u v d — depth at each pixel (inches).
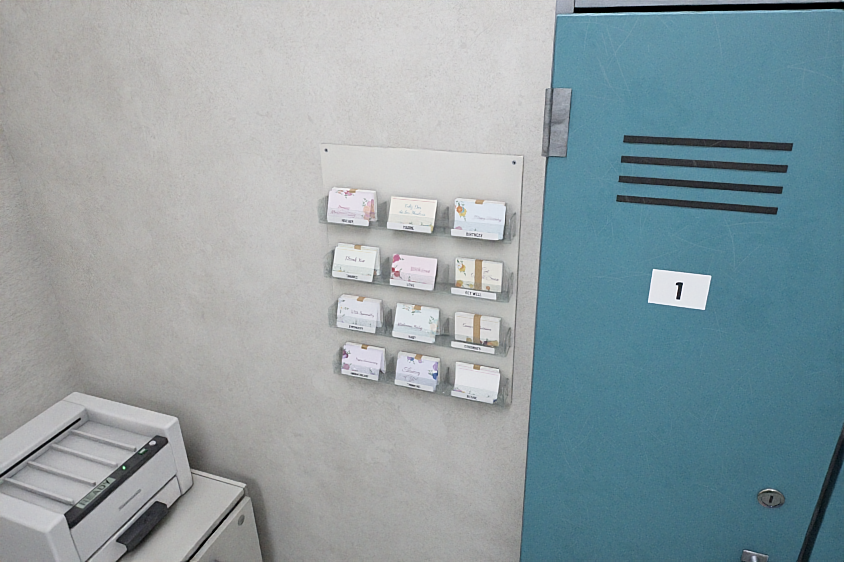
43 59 51.69
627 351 24.03
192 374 61.47
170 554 52.28
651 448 25.43
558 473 27.70
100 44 48.94
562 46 20.37
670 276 22.20
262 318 54.86
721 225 20.88
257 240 51.39
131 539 50.69
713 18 18.54
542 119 38.98
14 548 47.15
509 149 40.53
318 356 54.30
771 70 18.55
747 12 18.20
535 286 43.93
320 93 43.79
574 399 25.80
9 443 53.15
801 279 20.67
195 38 45.61
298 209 48.60
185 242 54.44
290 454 61.09
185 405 63.91
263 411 59.91
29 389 62.87
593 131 21.12
